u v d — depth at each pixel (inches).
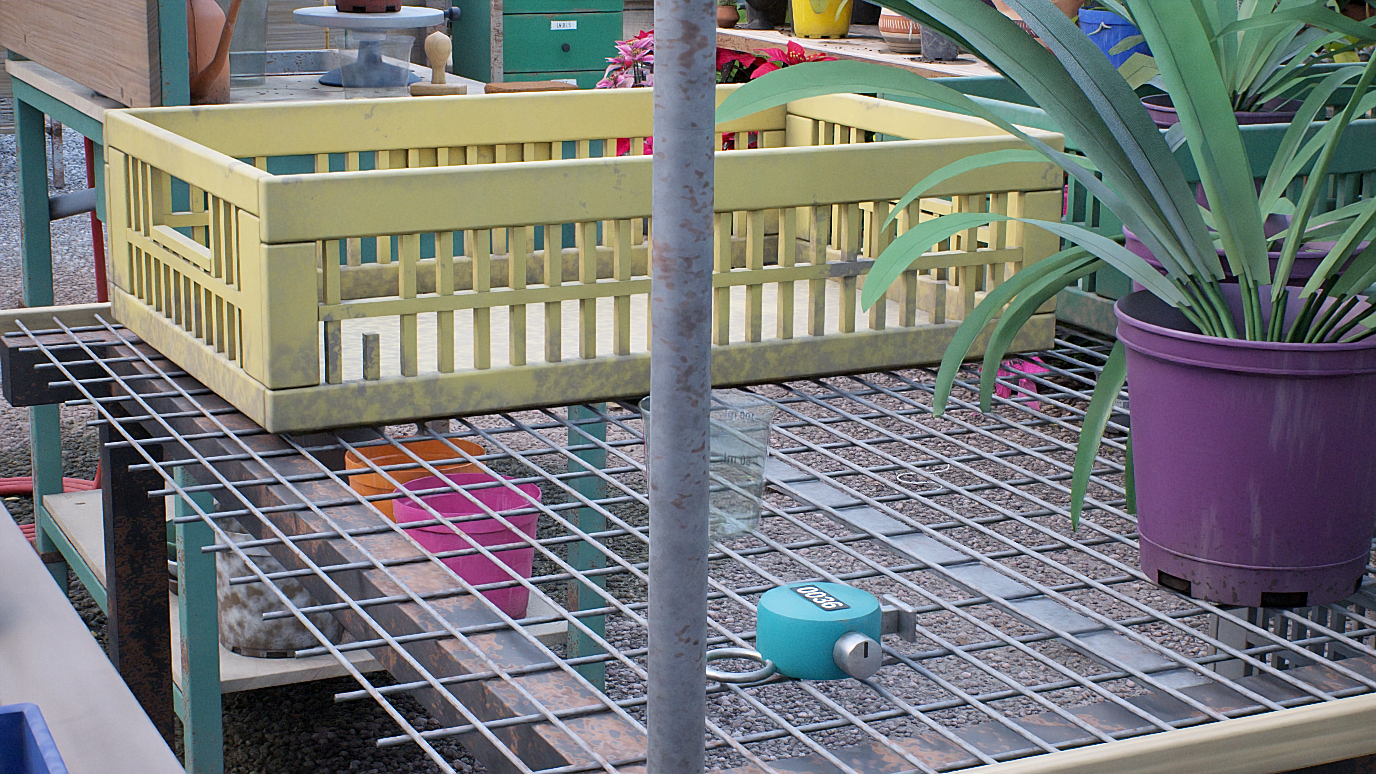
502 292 48.85
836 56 225.00
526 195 48.59
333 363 47.45
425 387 48.44
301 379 47.13
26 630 29.11
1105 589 38.99
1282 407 36.71
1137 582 140.20
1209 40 64.64
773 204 51.46
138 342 57.60
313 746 112.94
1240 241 38.67
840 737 115.38
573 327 57.57
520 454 47.54
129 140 54.83
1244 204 38.81
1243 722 32.62
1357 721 33.26
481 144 61.50
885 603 35.90
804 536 148.69
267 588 100.85
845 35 238.37
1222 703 34.49
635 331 57.21
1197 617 133.90
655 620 27.12
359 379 47.96
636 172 49.69
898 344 53.85
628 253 50.11
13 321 59.27
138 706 26.65
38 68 117.75
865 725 32.78
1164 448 38.06
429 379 48.45
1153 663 36.17
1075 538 149.09
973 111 41.41
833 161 51.96
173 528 112.33
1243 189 38.83
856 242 52.80
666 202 25.89
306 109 59.00
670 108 25.63
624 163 49.52
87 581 116.20
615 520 42.56
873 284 45.26
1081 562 143.93
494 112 61.45
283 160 94.10
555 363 49.80
